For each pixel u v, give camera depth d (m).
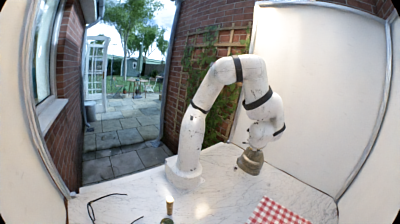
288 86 0.533
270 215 0.313
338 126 0.346
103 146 1.632
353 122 0.284
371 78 0.183
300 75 0.474
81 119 1.651
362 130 0.242
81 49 1.358
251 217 0.313
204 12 1.179
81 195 0.242
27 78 0.087
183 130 0.364
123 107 3.454
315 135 0.440
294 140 0.529
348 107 0.303
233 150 0.739
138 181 0.399
